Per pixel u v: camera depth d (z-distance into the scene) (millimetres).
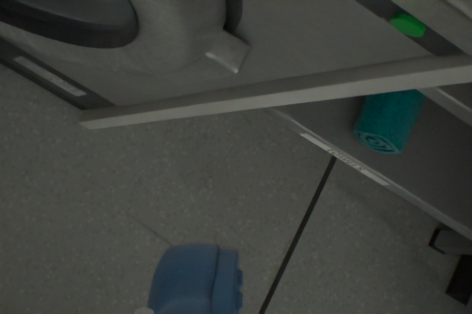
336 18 805
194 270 196
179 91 1164
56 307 1472
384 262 1664
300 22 843
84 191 1490
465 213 1530
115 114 1365
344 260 1638
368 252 1654
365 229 1653
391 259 1669
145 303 1519
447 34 636
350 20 797
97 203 1497
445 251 1682
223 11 856
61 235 1477
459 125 1529
